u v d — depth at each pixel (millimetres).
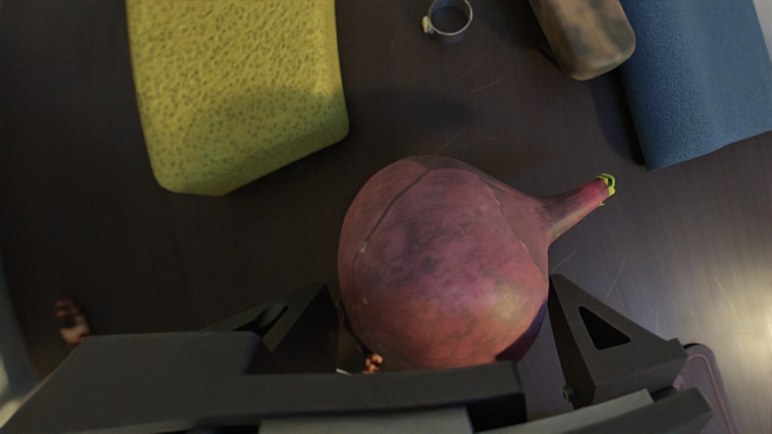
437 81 106
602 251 159
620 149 174
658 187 190
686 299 193
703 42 220
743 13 261
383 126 88
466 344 58
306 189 59
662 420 54
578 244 150
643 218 180
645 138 174
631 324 100
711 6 234
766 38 880
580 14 129
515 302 73
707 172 220
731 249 227
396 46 91
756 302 238
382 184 57
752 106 254
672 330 182
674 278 189
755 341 231
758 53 269
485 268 66
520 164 134
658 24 172
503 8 130
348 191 74
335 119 60
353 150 77
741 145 248
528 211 94
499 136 127
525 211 92
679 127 177
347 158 75
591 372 78
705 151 184
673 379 102
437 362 53
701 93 190
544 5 121
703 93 193
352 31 74
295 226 54
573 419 52
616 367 83
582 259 150
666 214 192
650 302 175
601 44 136
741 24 257
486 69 124
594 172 162
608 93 172
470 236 66
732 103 237
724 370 205
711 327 204
